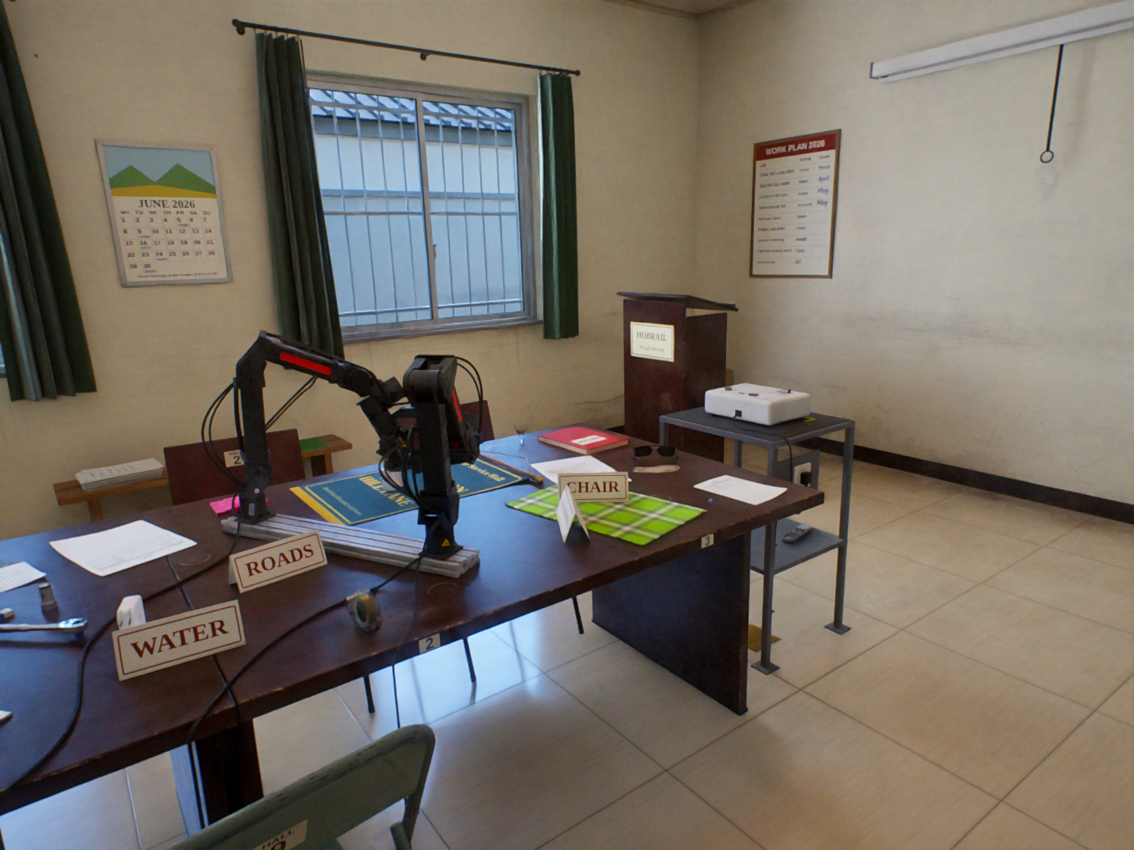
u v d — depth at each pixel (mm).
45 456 3369
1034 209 3703
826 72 4487
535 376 4909
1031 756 2026
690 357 4114
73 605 1454
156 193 3437
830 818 1826
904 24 4071
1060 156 3579
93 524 1896
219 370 3736
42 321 3228
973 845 1739
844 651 2554
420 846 1778
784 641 2627
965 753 2042
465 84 4254
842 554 2622
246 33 3550
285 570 1542
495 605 1391
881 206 4341
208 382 3716
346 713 2297
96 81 3242
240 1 3513
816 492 1958
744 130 5044
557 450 2443
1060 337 3702
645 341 4309
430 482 1526
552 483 2102
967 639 2610
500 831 1815
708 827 1807
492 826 1831
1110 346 3540
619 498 1920
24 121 3045
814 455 2403
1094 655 2496
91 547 1742
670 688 2370
